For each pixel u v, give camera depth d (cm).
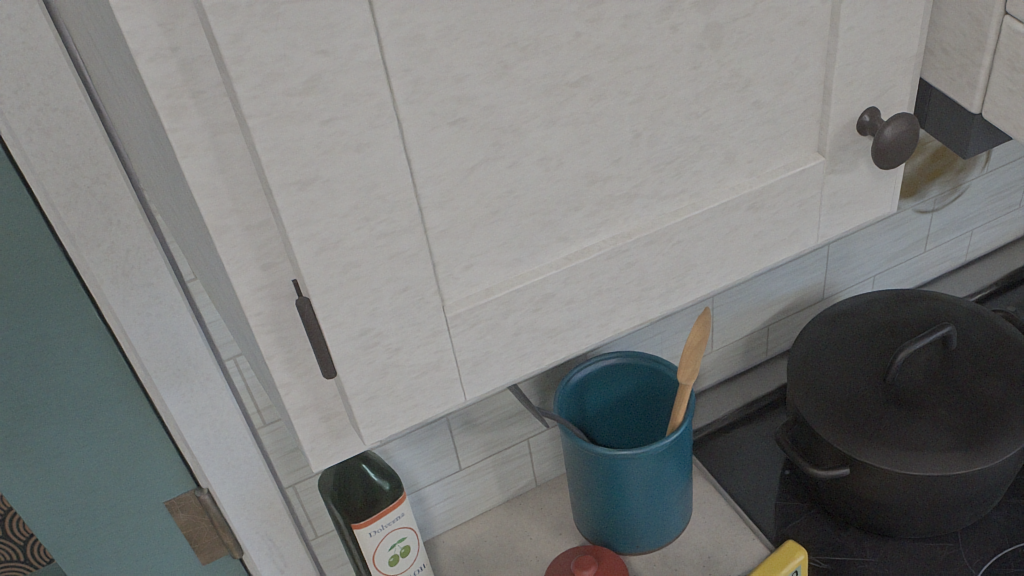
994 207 129.1
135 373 86.9
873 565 109.6
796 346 111.1
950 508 106.2
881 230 119.8
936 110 62.9
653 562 110.5
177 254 76.1
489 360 55.2
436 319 51.4
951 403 104.3
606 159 51.6
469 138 46.7
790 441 113.8
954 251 130.7
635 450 97.3
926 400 104.5
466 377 55.1
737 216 58.2
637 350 110.4
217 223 44.2
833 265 119.2
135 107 47.3
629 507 103.8
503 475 111.9
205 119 41.2
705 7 49.0
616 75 48.8
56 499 85.3
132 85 43.6
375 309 49.0
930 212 122.5
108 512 88.9
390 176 44.9
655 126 52.0
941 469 101.4
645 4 47.1
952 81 60.7
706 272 59.9
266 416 89.9
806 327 112.8
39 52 62.2
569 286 54.8
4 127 65.3
